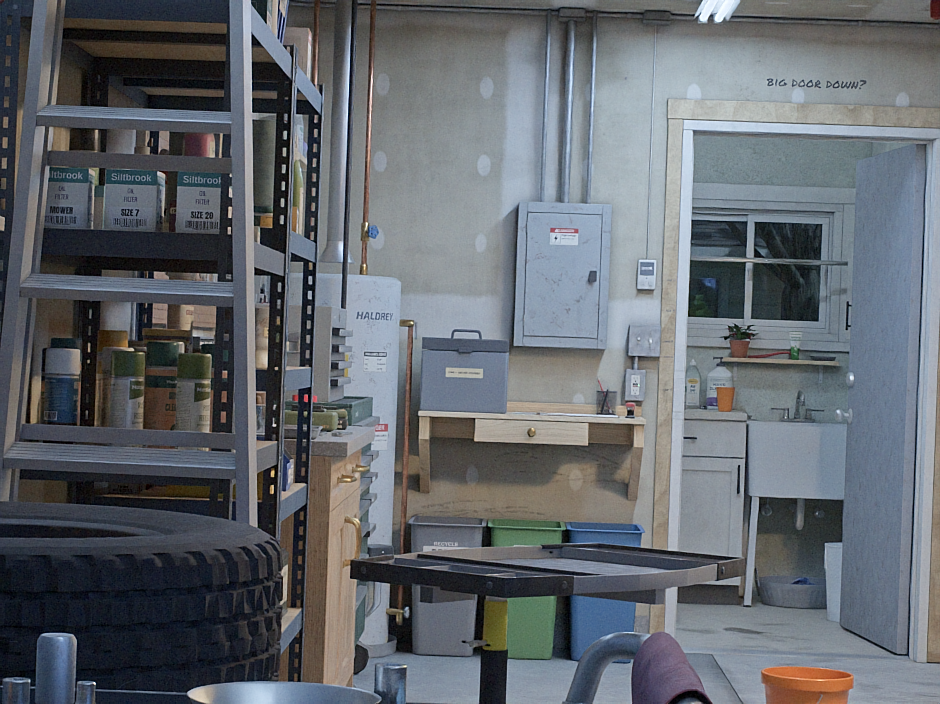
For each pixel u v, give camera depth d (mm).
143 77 5638
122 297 4140
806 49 9141
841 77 9138
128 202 4415
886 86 9135
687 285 9227
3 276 4341
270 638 2768
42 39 4137
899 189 9511
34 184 4177
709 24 9149
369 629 8715
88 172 4419
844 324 11472
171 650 2586
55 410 4421
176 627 2594
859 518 9957
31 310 4248
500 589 4223
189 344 5501
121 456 4167
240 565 2674
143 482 4341
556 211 9061
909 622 9834
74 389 4436
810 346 11468
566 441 8826
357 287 8648
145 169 4246
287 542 6065
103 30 4778
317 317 7608
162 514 3009
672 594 9151
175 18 4337
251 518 4157
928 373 9127
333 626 6348
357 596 7540
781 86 9143
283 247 5249
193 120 4125
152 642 2558
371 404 8230
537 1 8945
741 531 10922
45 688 1726
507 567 4541
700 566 4770
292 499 5623
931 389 9127
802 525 11159
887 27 9134
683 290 9146
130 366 4416
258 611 2733
